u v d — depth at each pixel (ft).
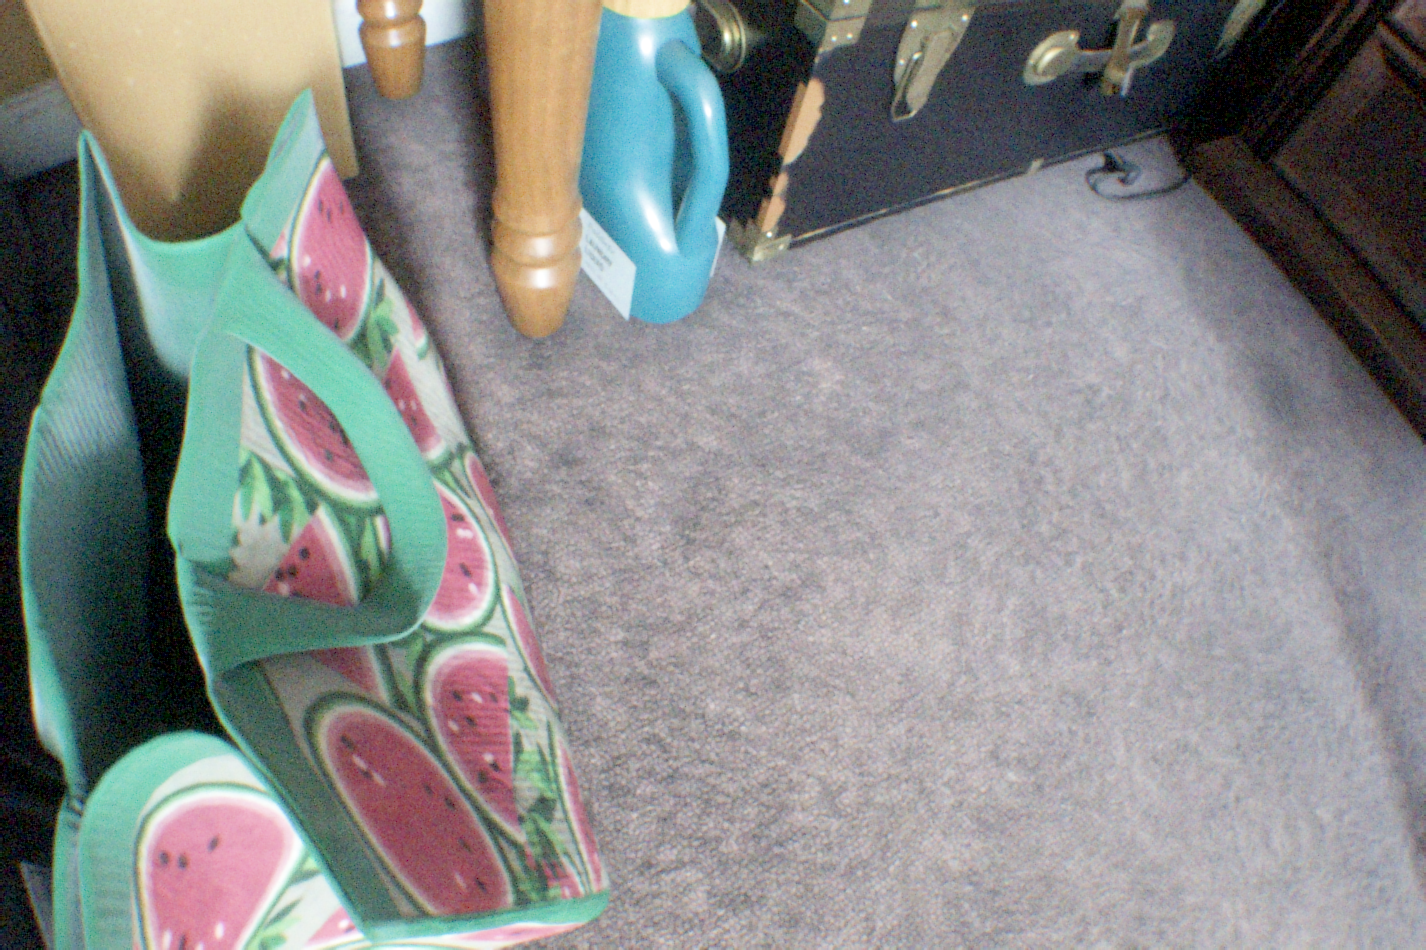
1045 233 2.623
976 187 2.625
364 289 1.186
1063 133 2.634
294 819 0.548
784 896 1.519
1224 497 2.233
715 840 1.549
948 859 1.608
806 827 1.593
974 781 1.700
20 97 1.799
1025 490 2.093
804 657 1.768
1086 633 1.926
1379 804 1.843
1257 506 2.246
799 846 1.572
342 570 0.929
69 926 0.491
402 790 0.763
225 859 0.702
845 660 1.781
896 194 2.385
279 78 1.754
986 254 2.503
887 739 1.712
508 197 1.604
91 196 0.803
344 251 1.104
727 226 2.286
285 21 1.642
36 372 1.449
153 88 1.558
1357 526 2.308
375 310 1.216
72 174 2.007
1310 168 2.659
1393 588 2.219
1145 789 1.757
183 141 1.719
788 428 2.040
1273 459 2.357
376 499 1.049
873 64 1.791
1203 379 2.454
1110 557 2.047
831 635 1.803
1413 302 2.486
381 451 1.065
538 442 1.891
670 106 1.679
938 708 1.767
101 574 0.809
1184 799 1.760
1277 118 2.683
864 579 1.884
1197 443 2.311
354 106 2.317
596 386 1.992
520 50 1.264
